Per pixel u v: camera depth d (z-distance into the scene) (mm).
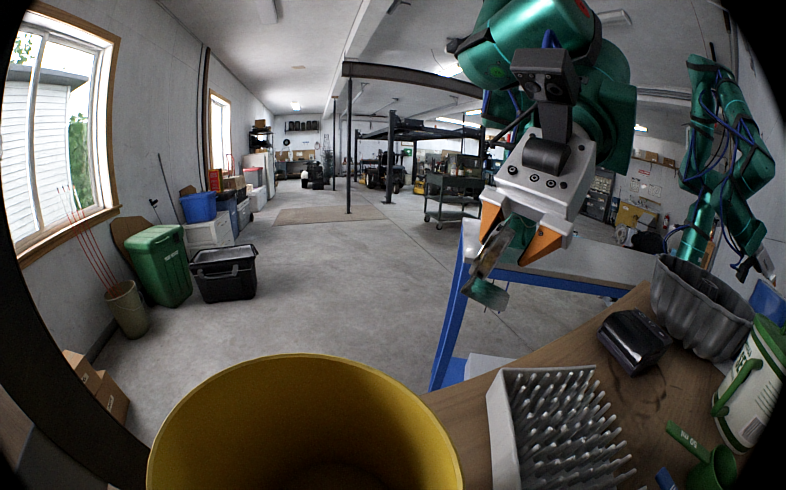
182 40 1493
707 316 90
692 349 115
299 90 5603
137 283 1428
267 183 5162
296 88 5374
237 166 4626
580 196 145
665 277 185
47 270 444
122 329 972
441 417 152
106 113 808
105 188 1022
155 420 622
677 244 2947
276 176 7467
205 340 1211
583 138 138
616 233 1403
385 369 1170
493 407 141
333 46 3024
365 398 76
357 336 1405
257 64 3334
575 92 106
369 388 72
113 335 987
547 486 70
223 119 3727
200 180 2826
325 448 102
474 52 239
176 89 1765
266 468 79
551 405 120
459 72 3928
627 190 4465
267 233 3131
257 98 5777
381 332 1446
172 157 2012
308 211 4283
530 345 1272
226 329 1339
